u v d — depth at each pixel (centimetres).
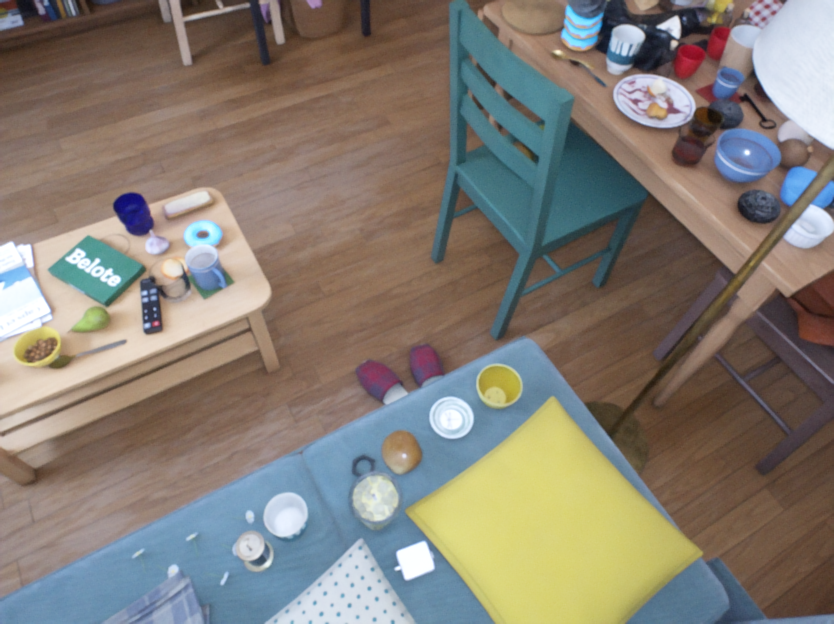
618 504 114.0
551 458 118.2
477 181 174.0
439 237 203.9
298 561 117.0
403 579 116.0
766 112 150.0
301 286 206.5
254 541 109.3
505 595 106.0
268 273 209.0
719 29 158.7
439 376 188.2
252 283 157.8
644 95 150.5
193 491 166.9
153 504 164.5
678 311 206.8
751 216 127.2
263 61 270.8
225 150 241.8
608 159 181.3
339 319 199.7
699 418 185.0
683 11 165.5
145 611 108.4
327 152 243.4
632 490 117.9
